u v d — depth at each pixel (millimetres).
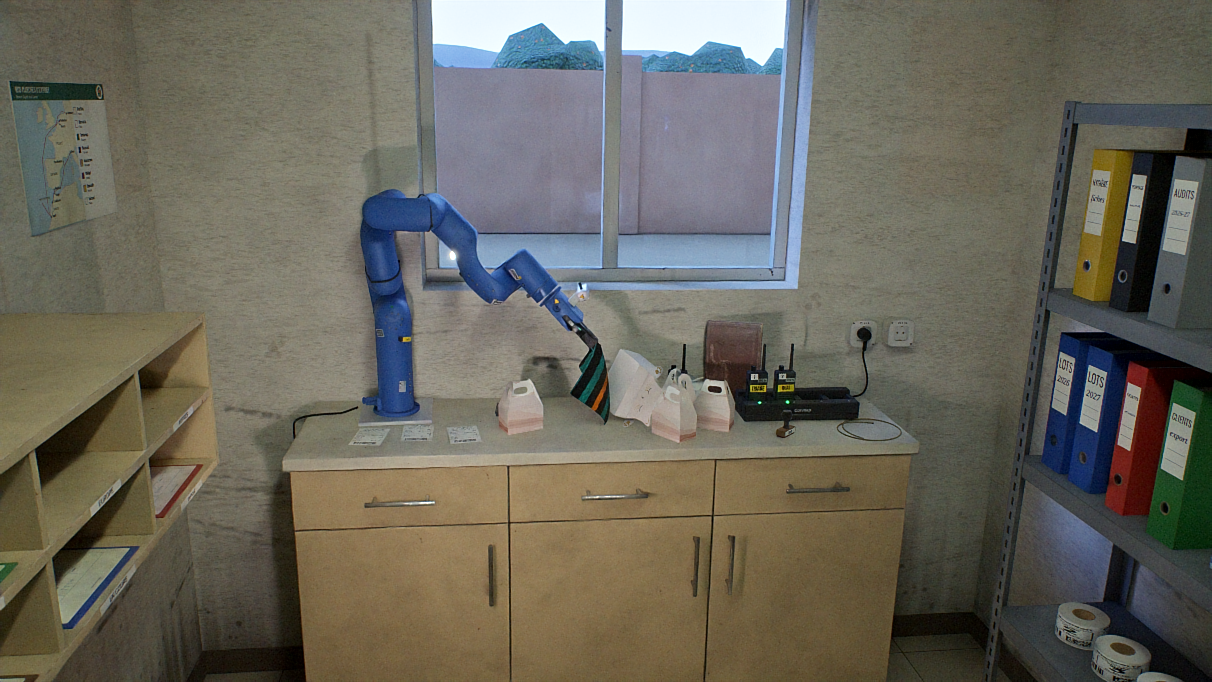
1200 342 1618
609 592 2392
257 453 2631
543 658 2420
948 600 3049
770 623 2476
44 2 1852
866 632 2521
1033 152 2677
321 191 2463
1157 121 1702
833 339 2754
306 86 2390
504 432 2387
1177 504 1713
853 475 2389
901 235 2694
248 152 2415
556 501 2306
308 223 2481
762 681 2522
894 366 2802
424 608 2340
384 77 2407
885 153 2624
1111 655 1993
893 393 2825
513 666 2415
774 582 2444
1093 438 1955
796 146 2691
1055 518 2606
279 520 2692
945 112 2614
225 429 2602
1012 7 2559
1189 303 1705
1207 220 1665
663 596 2415
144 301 2353
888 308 2750
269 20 2338
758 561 2422
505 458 2248
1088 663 2064
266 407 2599
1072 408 2034
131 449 1430
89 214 2036
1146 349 1983
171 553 2521
